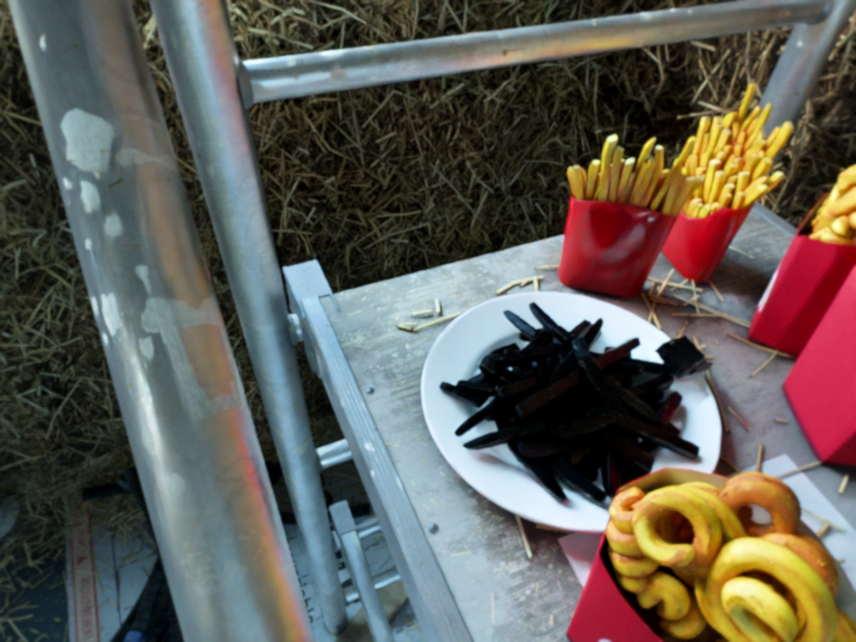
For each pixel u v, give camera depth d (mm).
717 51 842
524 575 388
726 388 509
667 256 626
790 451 465
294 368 632
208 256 1061
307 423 714
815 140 763
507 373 466
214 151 429
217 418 181
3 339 1147
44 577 1305
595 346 527
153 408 175
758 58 764
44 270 1075
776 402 500
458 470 413
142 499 1308
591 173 504
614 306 541
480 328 523
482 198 1175
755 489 247
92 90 182
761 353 541
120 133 183
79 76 182
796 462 458
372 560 1358
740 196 528
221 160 435
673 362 475
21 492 1439
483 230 1252
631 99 1069
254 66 417
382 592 1288
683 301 588
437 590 377
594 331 490
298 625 183
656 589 269
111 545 1361
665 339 514
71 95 181
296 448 722
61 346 1216
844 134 744
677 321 567
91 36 185
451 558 394
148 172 186
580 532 387
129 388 177
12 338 1113
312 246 1121
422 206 1154
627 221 519
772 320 523
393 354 523
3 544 1354
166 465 173
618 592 275
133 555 1346
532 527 412
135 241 179
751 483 250
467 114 1078
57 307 1127
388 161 1074
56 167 186
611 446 422
